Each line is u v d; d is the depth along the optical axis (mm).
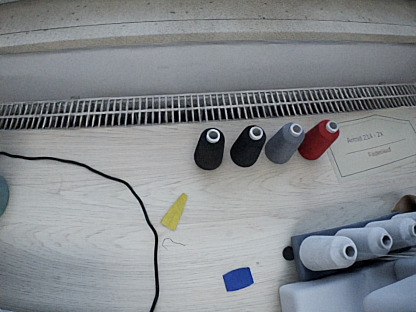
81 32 452
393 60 625
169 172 480
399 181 465
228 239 411
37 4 509
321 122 435
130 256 390
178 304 348
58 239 397
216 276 375
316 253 317
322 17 499
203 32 457
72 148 501
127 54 544
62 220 417
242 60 591
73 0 514
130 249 397
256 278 373
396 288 200
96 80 612
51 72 570
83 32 452
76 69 570
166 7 498
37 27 462
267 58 590
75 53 526
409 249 366
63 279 359
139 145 511
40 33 452
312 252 327
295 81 681
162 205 443
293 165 491
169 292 359
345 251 295
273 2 521
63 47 455
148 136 523
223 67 608
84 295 347
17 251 377
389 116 554
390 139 520
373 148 510
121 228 416
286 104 625
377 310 191
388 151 504
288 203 447
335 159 497
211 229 420
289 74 651
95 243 399
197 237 412
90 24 466
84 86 628
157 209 439
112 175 472
